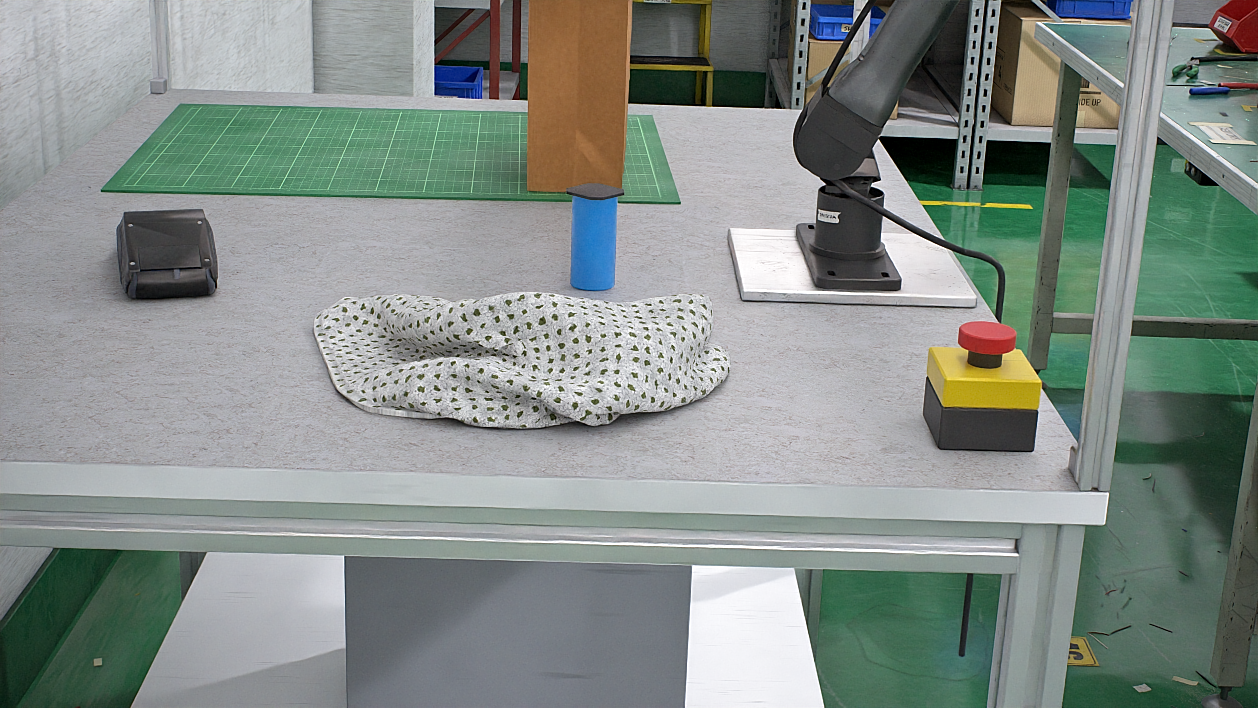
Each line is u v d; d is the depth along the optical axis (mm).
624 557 1217
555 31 1850
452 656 1986
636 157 2072
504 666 1991
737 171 2037
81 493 1186
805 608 2586
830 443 1259
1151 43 1100
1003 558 1221
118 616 2825
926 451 1251
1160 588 3057
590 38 1855
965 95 5653
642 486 1189
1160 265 4984
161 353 1385
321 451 1211
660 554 1217
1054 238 3872
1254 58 3398
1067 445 1272
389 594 1960
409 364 1291
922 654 2804
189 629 2305
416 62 4783
